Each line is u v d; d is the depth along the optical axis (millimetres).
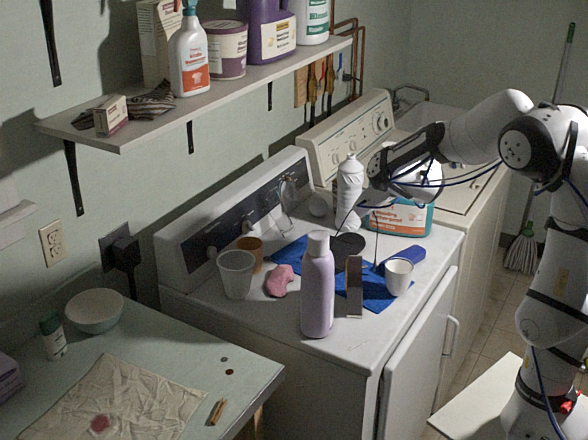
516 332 2936
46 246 1508
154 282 1940
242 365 1450
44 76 1380
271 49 1776
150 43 1529
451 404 1384
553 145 1023
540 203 3372
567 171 1028
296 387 1608
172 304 1735
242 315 1614
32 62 1341
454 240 1942
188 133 1894
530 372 1224
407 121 3173
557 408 1216
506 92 1142
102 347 1499
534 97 3145
